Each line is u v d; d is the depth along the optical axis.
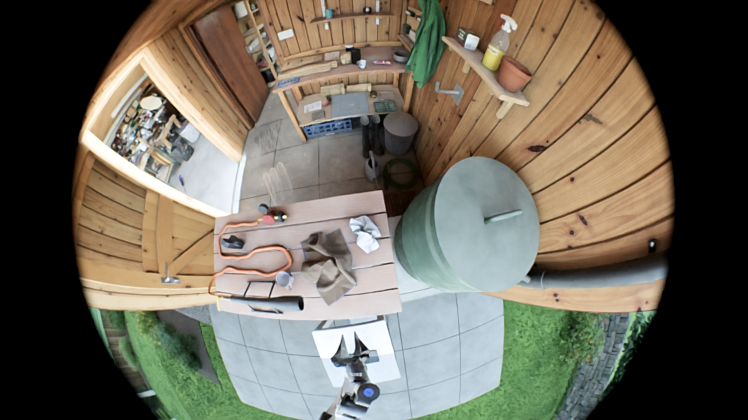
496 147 0.654
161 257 0.522
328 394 1.079
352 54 1.103
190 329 1.142
